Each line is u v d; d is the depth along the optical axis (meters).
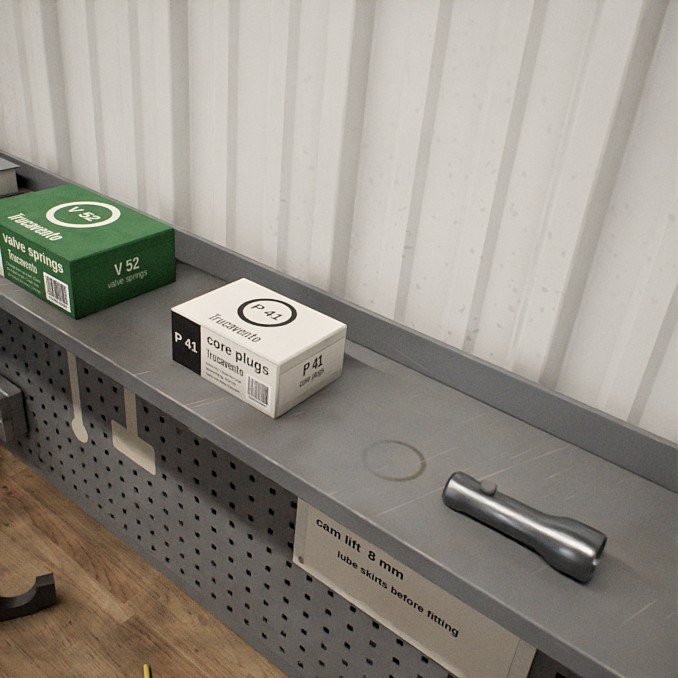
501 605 0.491
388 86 0.704
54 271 0.757
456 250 0.720
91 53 0.961
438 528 0.546
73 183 1.014
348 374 0.721
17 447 1.479
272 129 0.807
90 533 1.362
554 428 0.662
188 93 0.878
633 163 0.588
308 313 0.700
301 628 1.050
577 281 0.643
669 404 0.641
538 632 0.479
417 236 0.745
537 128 0.627
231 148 0.862
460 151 0.681
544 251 0.641
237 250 0.925
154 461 1.145
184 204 0.946
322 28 0.728
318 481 0.580
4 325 1.313
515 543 0.540
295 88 0.775
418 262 0.756
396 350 0.748
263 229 0.876
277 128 0.802
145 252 0.807
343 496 0.567
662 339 0.620
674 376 0.629
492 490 0.539
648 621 0.488
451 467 0.610
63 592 1.241
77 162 1.079
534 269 0.663
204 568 1.167
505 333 0.720
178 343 0.697
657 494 0.603
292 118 0.791
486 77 0.639
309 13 0.731
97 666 1.128
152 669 1.132
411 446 0.630
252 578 1.085
